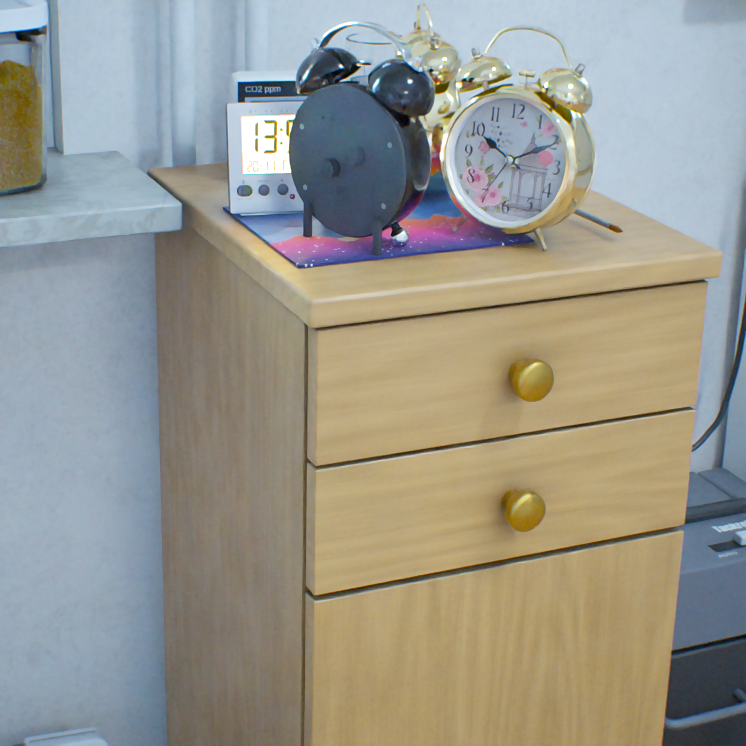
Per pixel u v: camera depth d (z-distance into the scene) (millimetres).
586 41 1691
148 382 1622
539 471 1299
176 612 1606
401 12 1599
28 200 1366
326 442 1212
